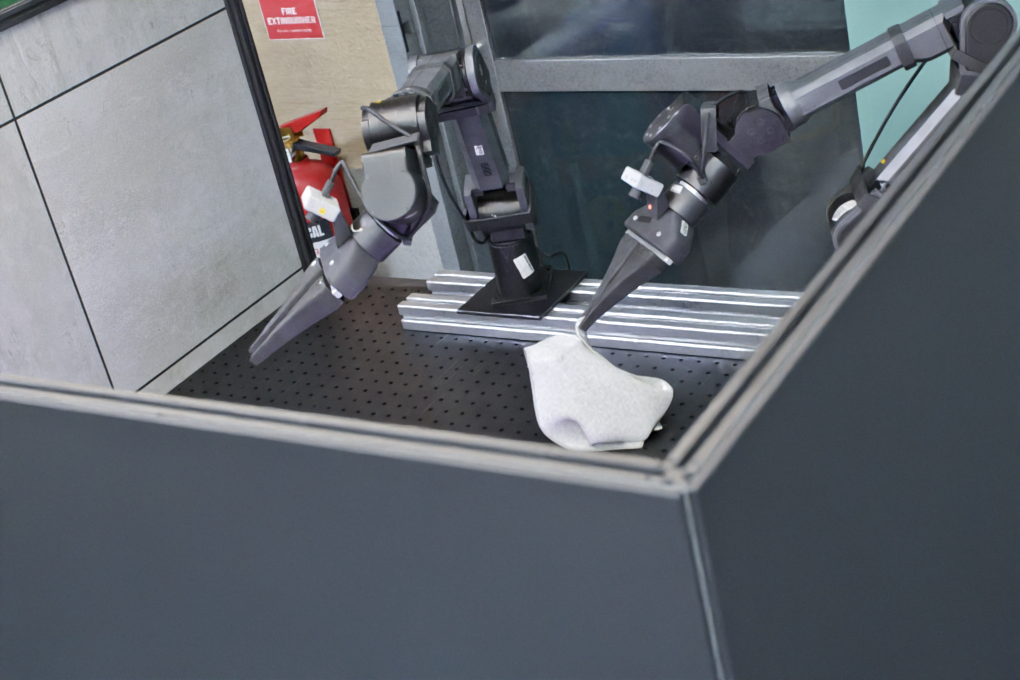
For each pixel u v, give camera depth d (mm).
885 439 906
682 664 759
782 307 2053
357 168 2975
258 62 2390
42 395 948
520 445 776
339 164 1683
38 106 2078
